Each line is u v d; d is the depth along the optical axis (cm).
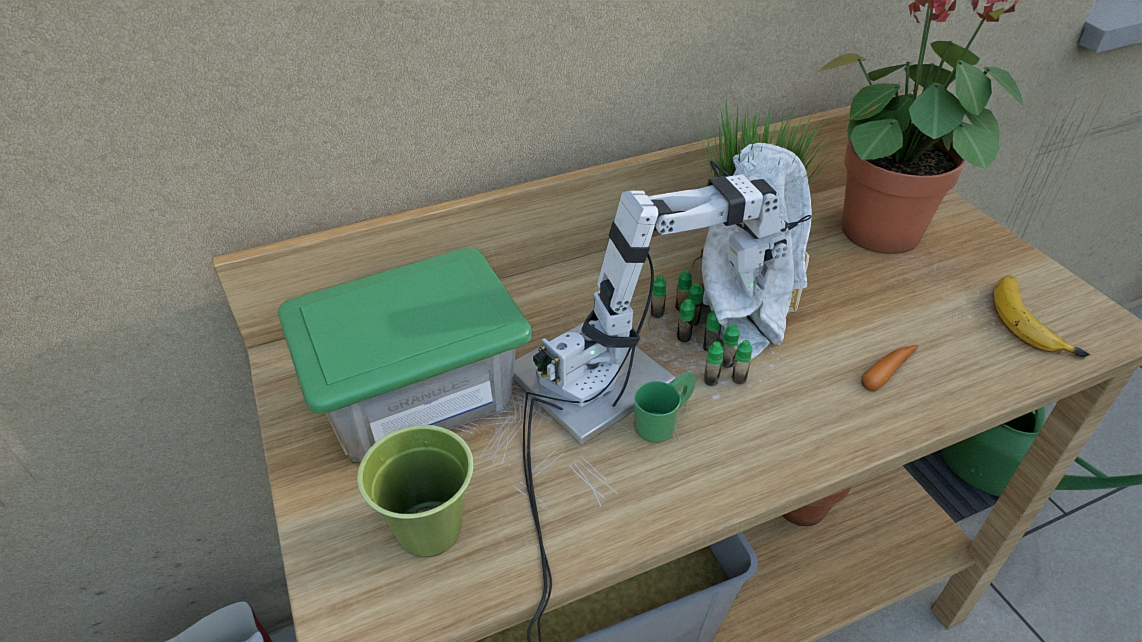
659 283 108.7
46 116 86.3
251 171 99.7
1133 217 202.1
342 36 93.9
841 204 134.2
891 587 144.0
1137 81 165.4
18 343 101.3
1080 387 103.8
